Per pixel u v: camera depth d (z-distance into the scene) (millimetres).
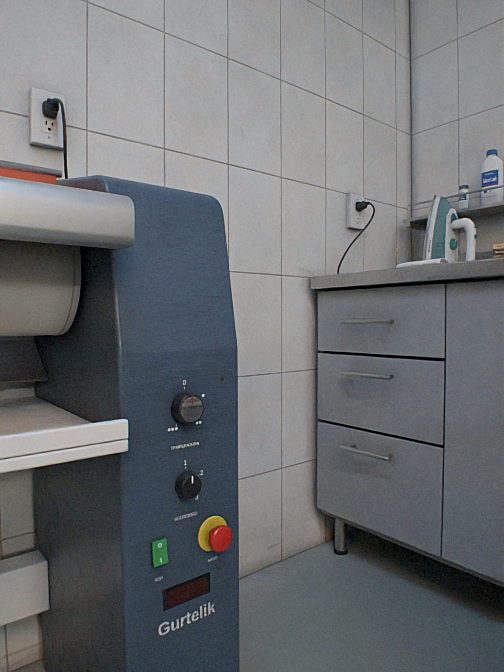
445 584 1345
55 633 886
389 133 1790
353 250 1673
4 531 991
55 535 857
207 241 720
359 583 1360
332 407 1479
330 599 1282
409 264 1278
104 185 635
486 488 1105
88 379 695
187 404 650
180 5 1219
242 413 1382
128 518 621
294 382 1509
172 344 658
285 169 1463
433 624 1164
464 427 1145
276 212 1444
